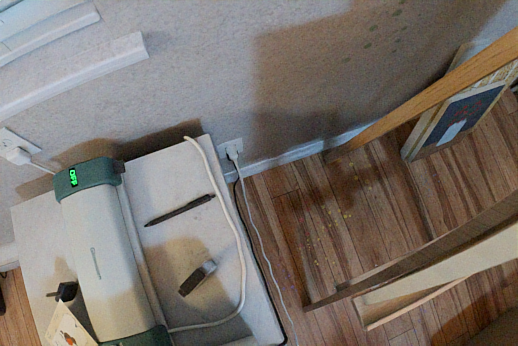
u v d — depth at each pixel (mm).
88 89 445
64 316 466
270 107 759
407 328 1117
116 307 459
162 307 524
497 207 284
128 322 456
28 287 520
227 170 1136
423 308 1137
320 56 606
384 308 493
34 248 541
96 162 522
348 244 1202
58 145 553
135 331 454
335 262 1185
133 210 566
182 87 546
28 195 699
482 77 394
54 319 478
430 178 1273
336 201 1244
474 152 1308
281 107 781
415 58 756
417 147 1189
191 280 482
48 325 504
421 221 1227
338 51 609
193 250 551
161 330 479
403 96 1027
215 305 527
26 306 1101
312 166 1278
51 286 524
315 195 1249
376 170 1278
